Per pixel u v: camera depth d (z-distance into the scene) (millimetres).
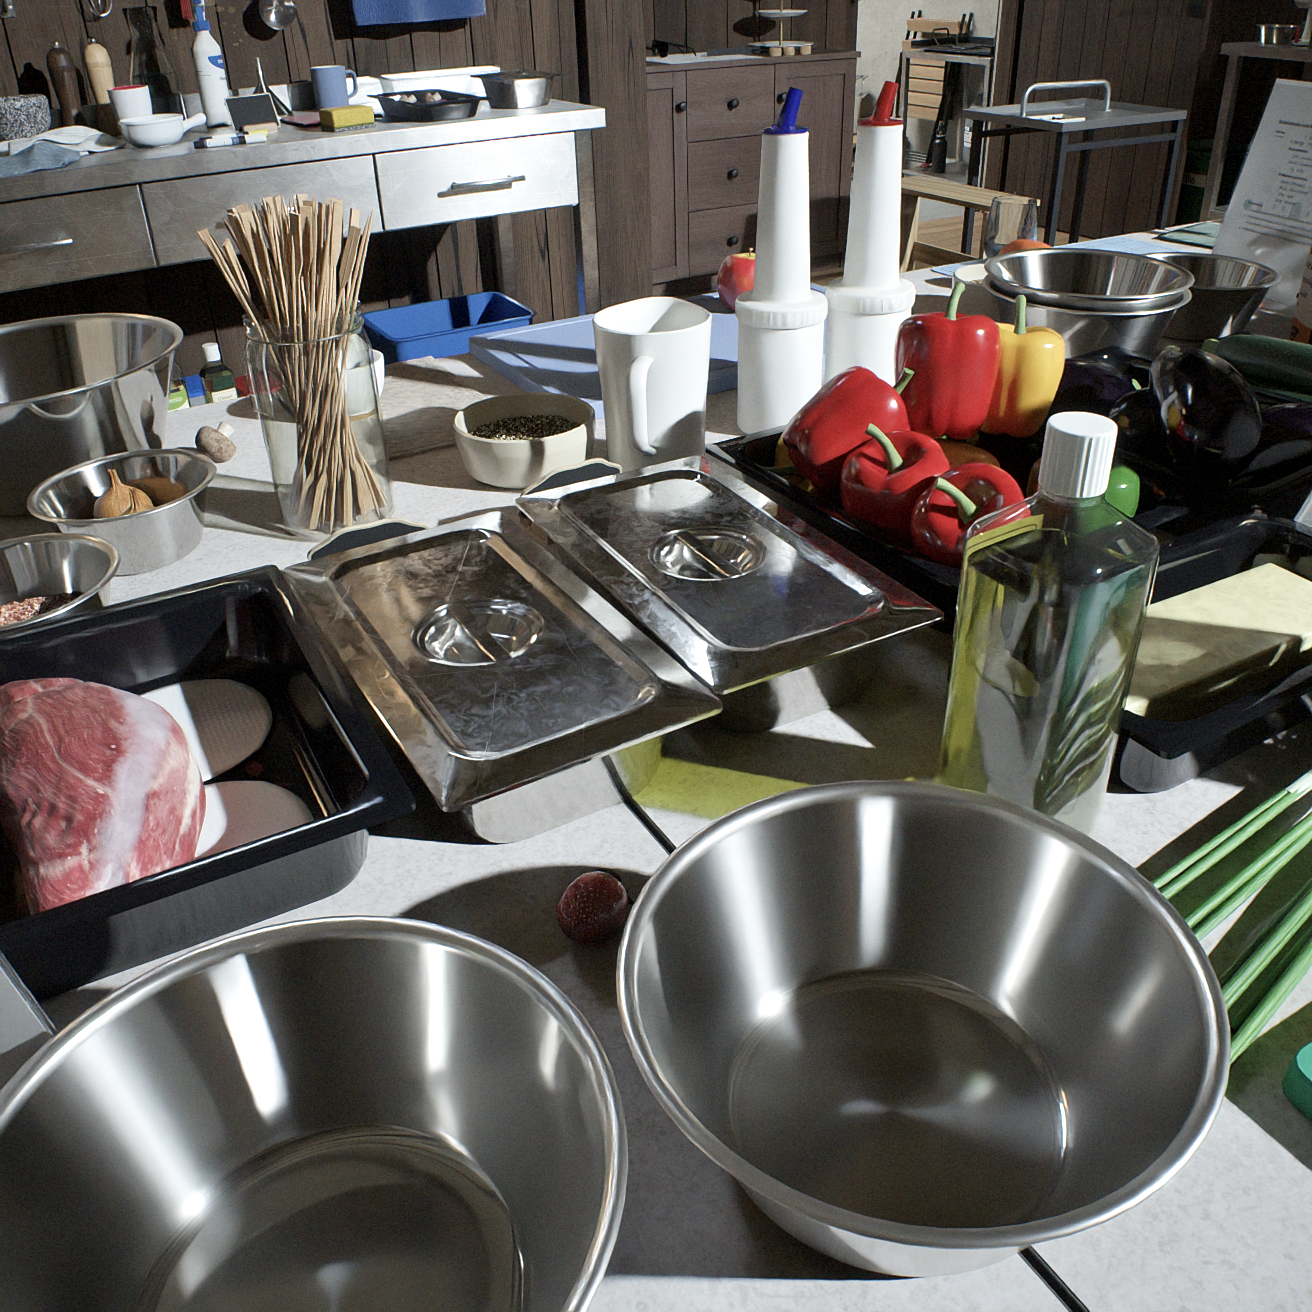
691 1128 393
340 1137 497
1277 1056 519
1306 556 833
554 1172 438
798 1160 483
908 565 816
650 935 483
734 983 537
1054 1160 478
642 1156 489
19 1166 404
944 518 812
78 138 2224
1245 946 578
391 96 2550
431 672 706
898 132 1095
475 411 1149
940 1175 475
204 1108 473
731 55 4320
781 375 1150
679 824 675
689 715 655
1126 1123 448
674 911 504
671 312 1110
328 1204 471
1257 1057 519
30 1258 394
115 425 1067
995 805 536
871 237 1138
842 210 4680
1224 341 1191
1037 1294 430
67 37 2413
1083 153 3766
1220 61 4913
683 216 4335
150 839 602
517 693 683
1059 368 959
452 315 3005
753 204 4461
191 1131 469
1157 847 644
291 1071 490
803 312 1116
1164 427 940
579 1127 421
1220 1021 422
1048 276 1424
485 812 638
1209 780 693
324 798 698
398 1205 470
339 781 681
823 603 765
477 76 2526
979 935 548
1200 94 5045
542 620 758
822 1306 430
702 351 1045
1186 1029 438
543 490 982
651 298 1114
